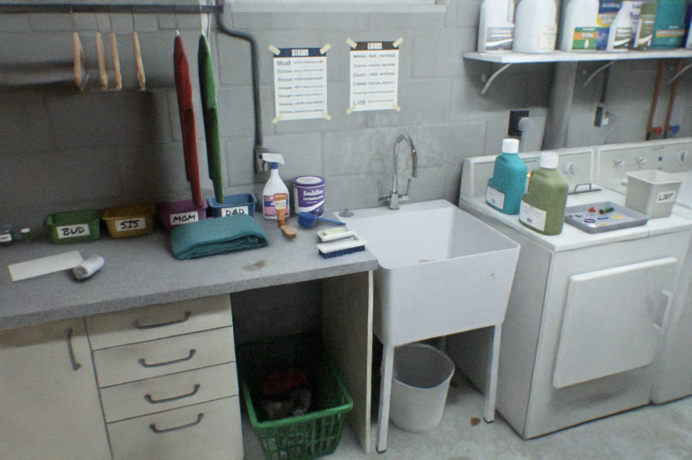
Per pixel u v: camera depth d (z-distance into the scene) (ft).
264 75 7.053
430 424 7.723
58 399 5.604
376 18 7.289
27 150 6.428
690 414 8.117
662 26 8.374
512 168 7.158
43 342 5.345
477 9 7.737
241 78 6.967
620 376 7.779
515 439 7.634
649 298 7.190
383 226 7.938
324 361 7.985
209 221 6.756
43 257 6.202
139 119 6.723
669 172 9.282
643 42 7.945
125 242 6.609
